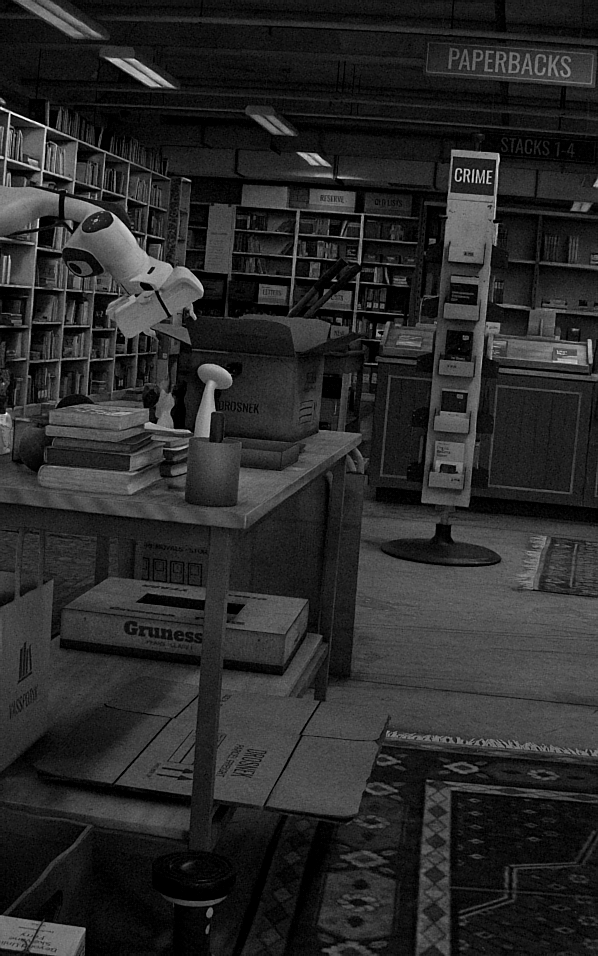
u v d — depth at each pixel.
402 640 4.340
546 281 10.517
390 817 2.750
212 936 2.146
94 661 2.987
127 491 2.027
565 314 10.513
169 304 2.855
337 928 2.206
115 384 13.340
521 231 10.517
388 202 16.103
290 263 16.627
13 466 2.250
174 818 2.101
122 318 2.855
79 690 2.754
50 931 1.450
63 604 4.427
